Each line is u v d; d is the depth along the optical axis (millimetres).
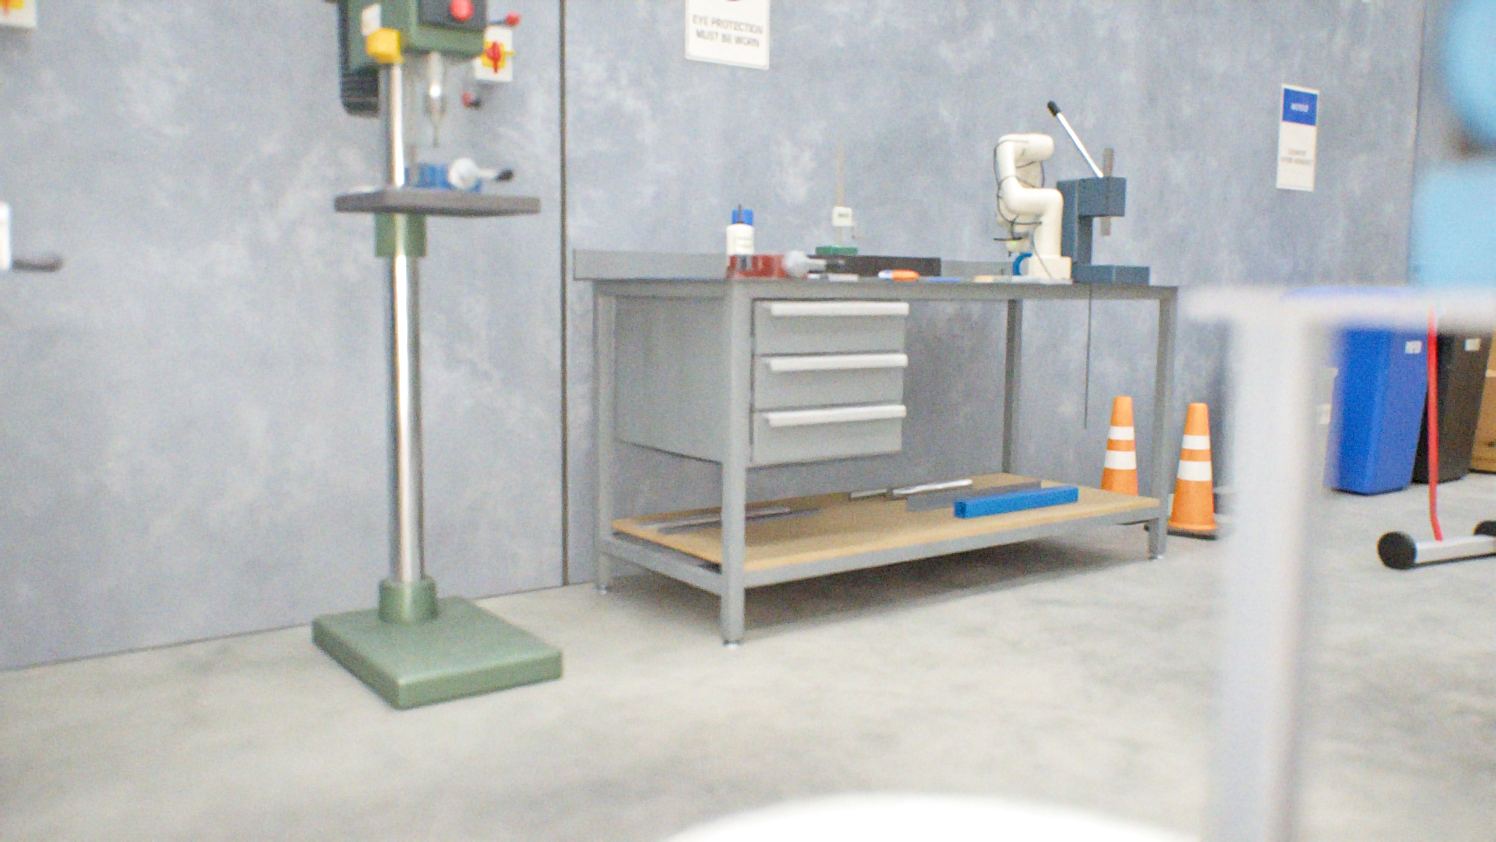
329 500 3071
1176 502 4371
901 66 4062
